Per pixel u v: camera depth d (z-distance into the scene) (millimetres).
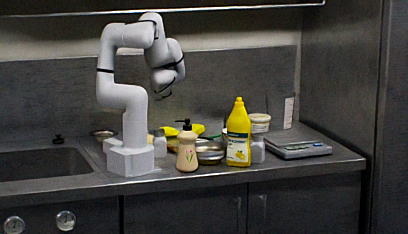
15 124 3347
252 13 3573
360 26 3210
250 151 3076
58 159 3304
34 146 3298
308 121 3660
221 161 3141
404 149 3167
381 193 3178
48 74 3345
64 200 2851
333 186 3192
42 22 3306
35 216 2852
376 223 3210
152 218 2988
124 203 2943
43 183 2896
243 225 3108
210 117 3602
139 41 2948
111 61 3008
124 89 2965
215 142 3196
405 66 3090
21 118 3350
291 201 3149
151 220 2989
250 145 3119
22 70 3310
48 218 2868
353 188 3222
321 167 3134
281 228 3161
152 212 2983
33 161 3274
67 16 3332
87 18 3358
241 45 3589
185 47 3513
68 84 3379
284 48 3640
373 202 3219
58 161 3305
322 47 3497
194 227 3047
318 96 3560
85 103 3418
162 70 3147
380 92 3118
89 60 3384
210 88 3573
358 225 3266
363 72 3214
